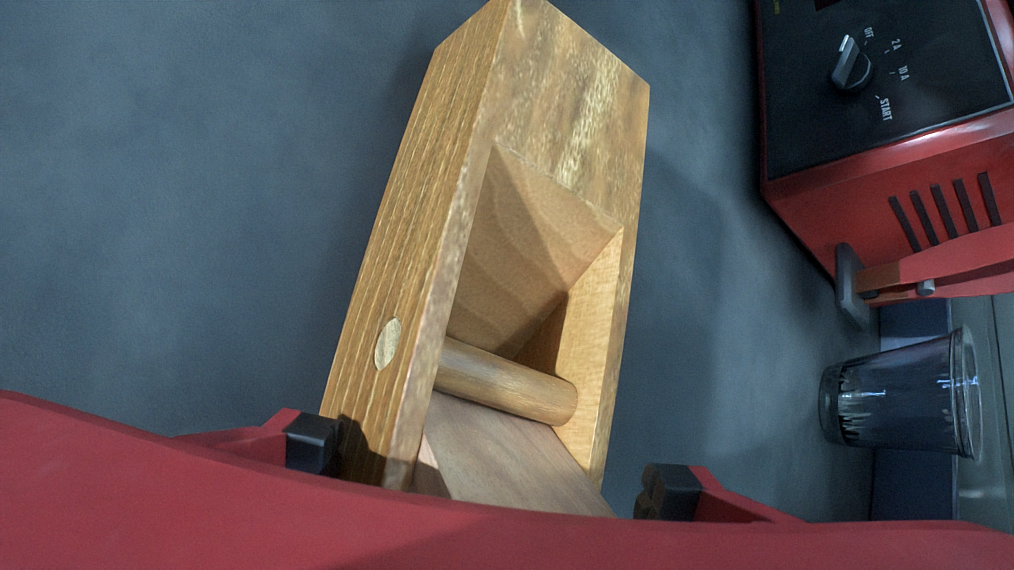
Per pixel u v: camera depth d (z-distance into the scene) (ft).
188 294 0.446
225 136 0.488
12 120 0.366
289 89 0.537
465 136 0.465
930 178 0.842
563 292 0.589
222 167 0.483
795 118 1.051
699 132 1.031
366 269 0.534
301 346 0.504
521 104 0.501
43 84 0.384
